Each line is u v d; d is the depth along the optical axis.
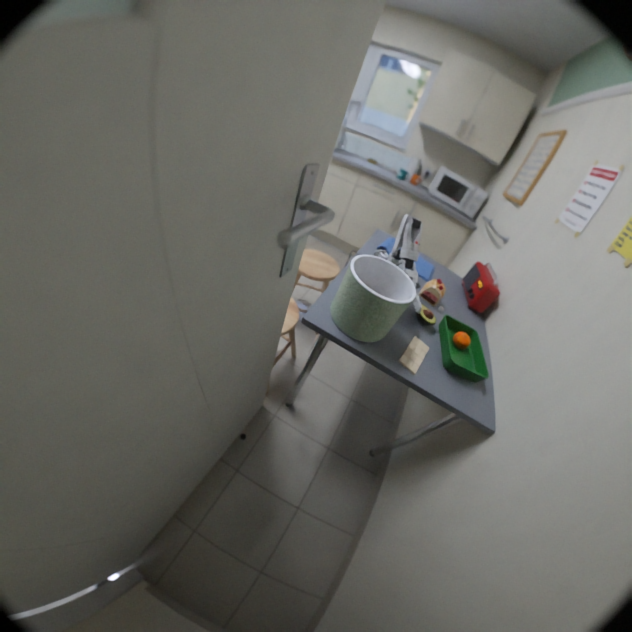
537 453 0.358
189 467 0.576
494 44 0.780
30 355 0.096
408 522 0.616
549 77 0.667
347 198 1.948
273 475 0.939
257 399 0.930
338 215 2.094
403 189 1.677
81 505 0.187
